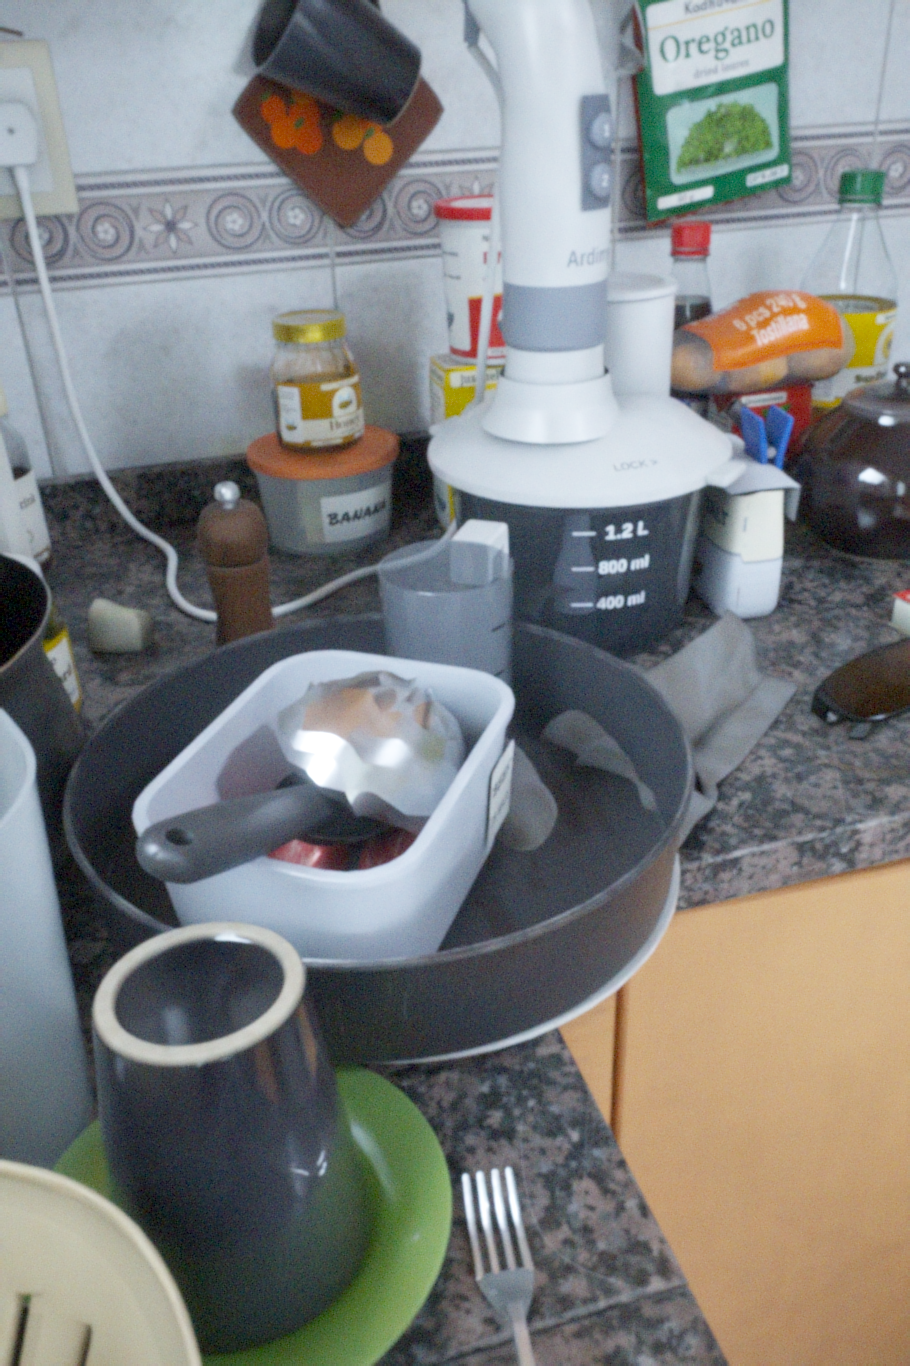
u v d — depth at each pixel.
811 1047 0.663
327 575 0.863
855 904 0.613
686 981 0.612
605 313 0.652
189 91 0.839
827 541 0.853
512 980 0.407
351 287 0.939
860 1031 0.667
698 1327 0.350
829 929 0.618
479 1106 0.426
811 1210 0.745
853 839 0.571
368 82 0.797
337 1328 0.338
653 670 0.627
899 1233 0.783
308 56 0.771
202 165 0.866
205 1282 0.324
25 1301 0.344
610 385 0.675
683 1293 0.359
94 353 0.905
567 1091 0.430
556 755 0.591
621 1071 0.636
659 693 0.534
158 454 0.957
